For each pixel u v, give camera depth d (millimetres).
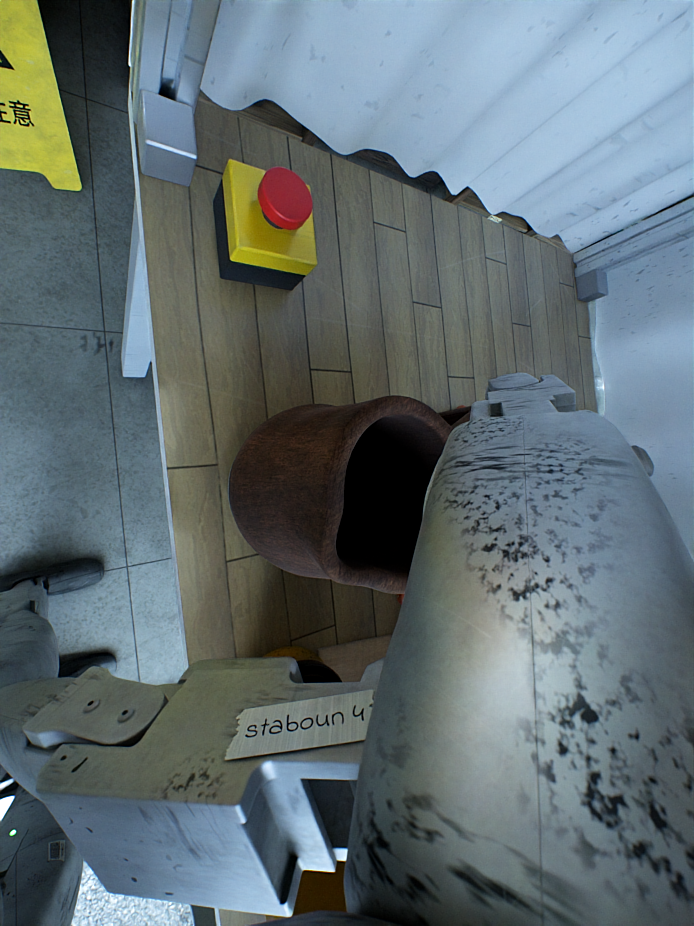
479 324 511
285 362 355
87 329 930
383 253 425
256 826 51
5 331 845
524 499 51
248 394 335
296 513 199
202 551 309
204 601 309
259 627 333
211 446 316
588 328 678
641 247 573
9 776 537
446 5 270
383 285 423
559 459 56
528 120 392
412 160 433
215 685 66
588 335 677
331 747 52
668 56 339
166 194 303
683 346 590
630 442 657
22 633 465
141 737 60
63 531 891
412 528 260
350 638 383
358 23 288
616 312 668
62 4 917
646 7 296
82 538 911
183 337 307
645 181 497
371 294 413
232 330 329
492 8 290
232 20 268
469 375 496
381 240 424
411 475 274
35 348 874
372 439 294
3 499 834
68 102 920
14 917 344
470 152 443
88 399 927
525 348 568
